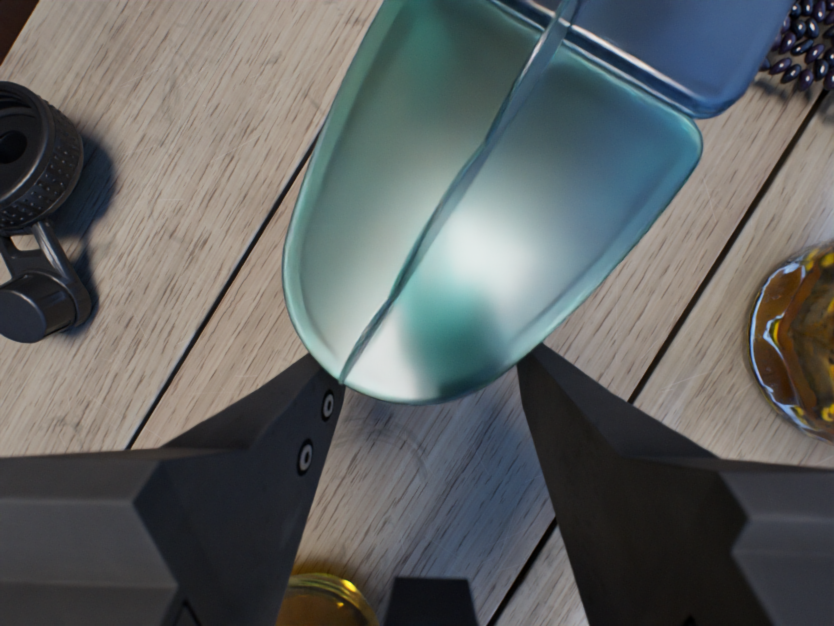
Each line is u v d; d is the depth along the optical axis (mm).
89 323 240
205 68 240
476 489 221
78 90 245
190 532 59
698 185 218
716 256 217
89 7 246
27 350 242
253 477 75
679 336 217
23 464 52
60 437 239
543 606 217
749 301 215
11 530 51
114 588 56
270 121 236
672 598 59
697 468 53
